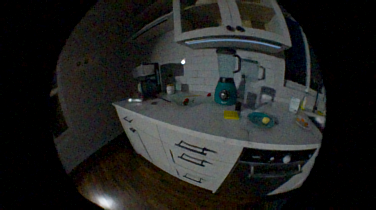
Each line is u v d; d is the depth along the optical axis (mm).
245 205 369
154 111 549
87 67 764
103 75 1147
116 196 430
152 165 1029
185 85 1004
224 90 520
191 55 832
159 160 793
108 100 1352
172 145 521
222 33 382
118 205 321
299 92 380
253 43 405
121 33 1153
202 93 871
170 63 979
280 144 190
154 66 845
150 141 681
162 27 679
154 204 502
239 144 279
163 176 880
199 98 731
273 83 547
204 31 421
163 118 461
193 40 515
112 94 1422
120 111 800
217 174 463
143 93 861
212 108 539
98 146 1090
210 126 373
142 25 844
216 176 478
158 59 1031
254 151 268
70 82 484
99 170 672
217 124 381
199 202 551
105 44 944
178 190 706
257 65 576
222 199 538
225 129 342
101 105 1212
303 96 349
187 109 548
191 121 421
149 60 1105
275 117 355
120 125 1664
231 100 531
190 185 767
